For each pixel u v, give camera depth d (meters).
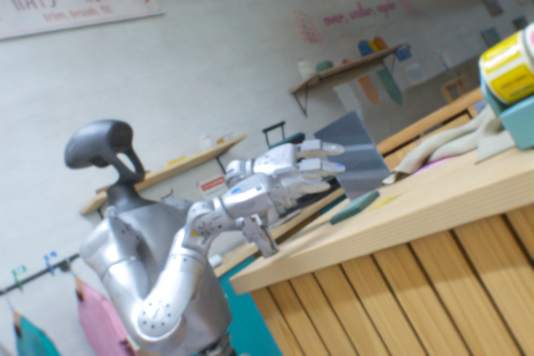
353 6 4.468
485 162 0.629
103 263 0.751
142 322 0.682
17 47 2.511
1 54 2.451
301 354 0.881
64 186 2.398
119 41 2.875
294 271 0.784
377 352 0.740
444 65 5.070
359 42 4.028
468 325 0.607
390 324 0.699
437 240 0.593
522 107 0.530
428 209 0.568
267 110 3.373
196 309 0.864
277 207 3.120
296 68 3.706
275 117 3.394
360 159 1.048
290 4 3.940
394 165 1.821
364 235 0.651
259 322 2.149
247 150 3.143
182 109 2.962
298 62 3.744
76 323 2.216
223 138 2.807
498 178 0.499
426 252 0.611
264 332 2.146
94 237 0.787
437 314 0.635
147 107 2.825
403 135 1.796
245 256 2.207
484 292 0.577
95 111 2.631
